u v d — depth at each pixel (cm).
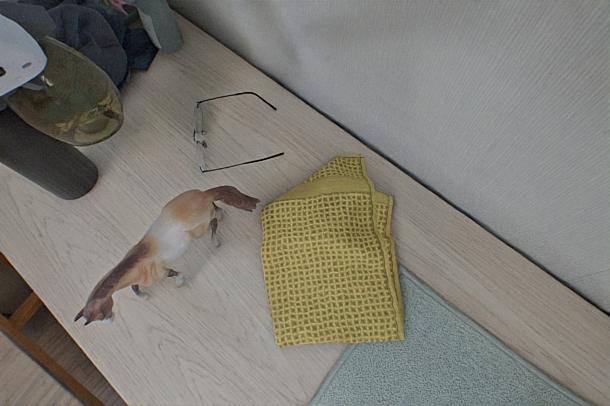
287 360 47.2
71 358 123.1
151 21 62.0
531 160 39.7
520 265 51.6
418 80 42.5
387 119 52.1
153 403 45.5
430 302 49.3
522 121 36.8
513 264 51.6
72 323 49.3
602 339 47.6
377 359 46.7
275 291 49.2
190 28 70.4
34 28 21.8
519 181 43.2
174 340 48.3
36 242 53.9
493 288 50.4
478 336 47.5
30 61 20.5
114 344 48.2
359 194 53.0
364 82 49.6
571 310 49.1
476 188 49.7
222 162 58.8
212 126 61.5
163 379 46.5
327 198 52.2
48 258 52.9
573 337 47.8
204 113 62.6
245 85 64.8
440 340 47.5
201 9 66.4
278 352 47.6
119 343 48.3
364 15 40.9
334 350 47.6
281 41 56.1
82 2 64.9
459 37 34.7
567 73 30.3
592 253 43.6
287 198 53.4
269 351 47.6
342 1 41.6
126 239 53.9
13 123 41.8
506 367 46.1
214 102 63.4
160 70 66.4
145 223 54.8
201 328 48.9
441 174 52.9
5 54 18.3
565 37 28.4
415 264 51.8
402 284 50.3
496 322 48.6
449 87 40.1
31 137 44.4
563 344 47.4
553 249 48.0
